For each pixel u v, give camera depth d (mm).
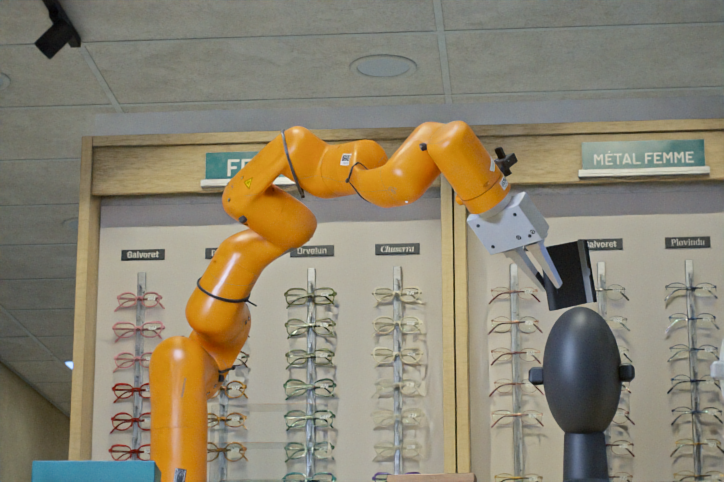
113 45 6536
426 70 6758
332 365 5189
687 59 6657
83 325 5144
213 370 3318
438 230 5265
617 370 2864
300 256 5274
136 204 5360
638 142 5153
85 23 6351
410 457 5105
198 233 5321
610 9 6237
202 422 3245
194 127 5440
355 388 5167
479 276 5221
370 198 3065
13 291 9695
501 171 3043
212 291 3276
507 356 5155
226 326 3288
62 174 7883
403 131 5213
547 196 5264
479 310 5195
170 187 5239
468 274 5225
